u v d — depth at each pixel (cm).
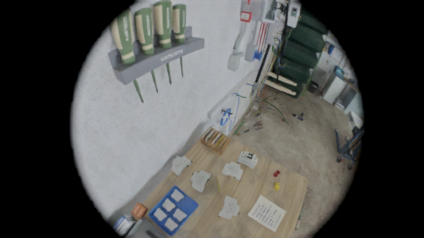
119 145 28.0
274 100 228.0
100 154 22.9
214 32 39.8
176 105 43.2
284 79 208.1
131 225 32.0
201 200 46.3
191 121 58.4
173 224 37.2
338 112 238.2
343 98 256.3
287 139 170.4
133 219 35.6
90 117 17.9
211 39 40.7
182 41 26.1
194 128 64.6
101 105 19.5
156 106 34.9
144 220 35.2
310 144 167.4
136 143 33.6
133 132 31.0
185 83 41.7
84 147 18.0
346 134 190.6
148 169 44.2
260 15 41.5
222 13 36.7
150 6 16.8
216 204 45.7
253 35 68.0
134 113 28.8
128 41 15.3
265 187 51.3
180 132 54.1
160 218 37.8
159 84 32.0
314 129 189.1
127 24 13.0
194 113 57.3
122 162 30.8
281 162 146.2
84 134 17.4
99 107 19.2
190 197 46.6
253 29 68.0
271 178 54.2
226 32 46.0
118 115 24.6
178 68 35.2
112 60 17.2
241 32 56.9
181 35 24.9
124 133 28.2
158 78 30.6
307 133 181.5
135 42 19.4
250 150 63.4
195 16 28.6
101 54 14.6
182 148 62.9
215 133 64.3
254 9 40.7
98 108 19.1
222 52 52.0
